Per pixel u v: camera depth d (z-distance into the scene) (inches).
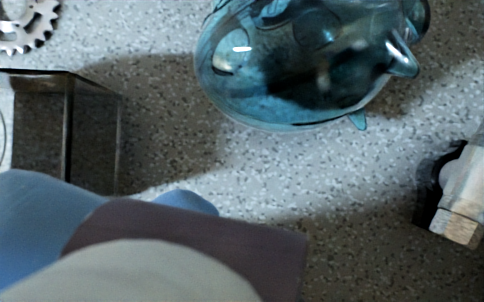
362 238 10.92
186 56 11.18
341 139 10.93
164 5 11.21
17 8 11.47
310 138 10.98
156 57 11.23
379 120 10.87
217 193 11.15
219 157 11.14
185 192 3.89
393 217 10.86
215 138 11.15
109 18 11.31
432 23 10.76
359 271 10.93
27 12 11.28
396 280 10.87
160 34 11.22
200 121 11.17
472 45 10.70
